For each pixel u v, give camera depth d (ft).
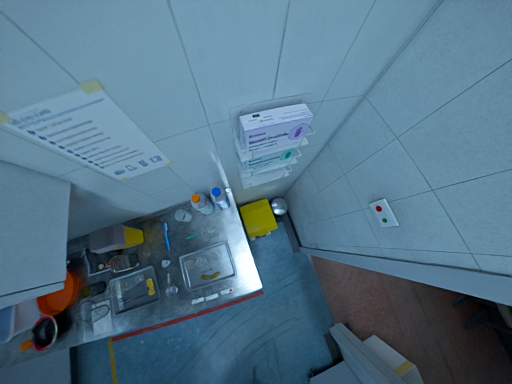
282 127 1.304
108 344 4.348
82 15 0.457
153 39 0.612
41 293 0.817
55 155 0.938
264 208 4.594
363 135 1.715
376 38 0.921
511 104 0.646
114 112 0.854
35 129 0.730
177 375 4.176
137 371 4.149
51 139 0.823
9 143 0.733
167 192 2.236
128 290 2.499
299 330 4.721
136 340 4.446
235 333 4.661
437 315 4.824
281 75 1.041
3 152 0.759
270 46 0.820
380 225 1.818
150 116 0.995
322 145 2.533
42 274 0.850
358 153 1.884
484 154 0.804
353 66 1.118
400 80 1.134
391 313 4.875
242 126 1.246
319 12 0.704
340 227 2.790
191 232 2.893
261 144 1.468
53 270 0.918
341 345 4.019
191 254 2.756
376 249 2.014
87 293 2.162
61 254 1.000
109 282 2.438
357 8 0.720
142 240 2.752
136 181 1.664
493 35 0.623
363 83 1.344
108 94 0.750
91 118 0.823
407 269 1.554
